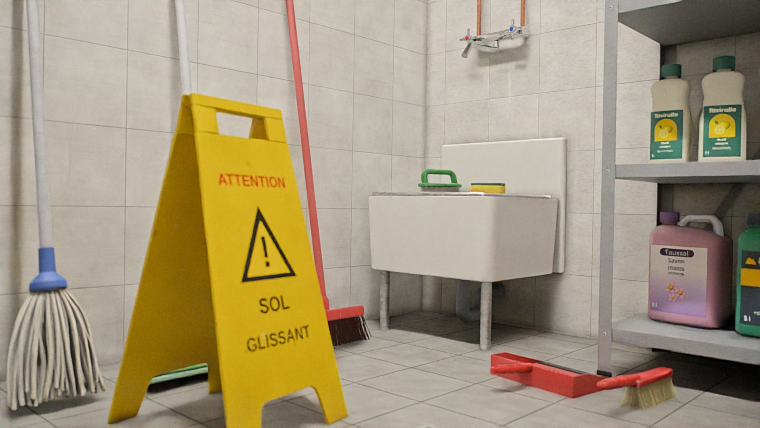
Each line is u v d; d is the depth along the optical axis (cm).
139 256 165.8
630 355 179.1
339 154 216.1
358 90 221.9
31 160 146.4
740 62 172.4
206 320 129.9
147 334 118.4
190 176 116.6
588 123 202.5
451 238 185.7
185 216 118.1
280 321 114.4
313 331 121.0
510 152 218.5
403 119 239.2
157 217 113.1
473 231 180.2
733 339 144.2
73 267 153.7
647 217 189.6
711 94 154.9
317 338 121.4
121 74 161.3
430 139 247.0
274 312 113.7
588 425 120.9
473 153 229.1
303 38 203.7
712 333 150.9
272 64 195.2
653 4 149.1
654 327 157.5
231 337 104.3
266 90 193.8
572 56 206.3
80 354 129.2
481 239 178.7
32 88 132.5
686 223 164.4
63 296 127.4
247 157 117.2
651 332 151.1
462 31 236.6
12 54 143.1
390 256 202.7
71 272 153.4
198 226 121.4
